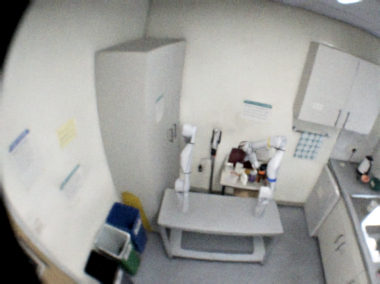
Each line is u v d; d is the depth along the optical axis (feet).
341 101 5.804
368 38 5.697
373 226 5.280
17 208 1.081
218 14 5.489
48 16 1.387
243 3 5.327
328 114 6.019
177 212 5.114
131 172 5.074
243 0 5.276
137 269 4.858
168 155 6.489
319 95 5.732
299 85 6.527
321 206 7.500
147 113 4.295
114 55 3.470
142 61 3.600
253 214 5.630
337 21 5.510
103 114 4.170
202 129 7.450
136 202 5.622
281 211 9.023
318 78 5.485
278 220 5.657
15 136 1.257
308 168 8.317
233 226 5.182
